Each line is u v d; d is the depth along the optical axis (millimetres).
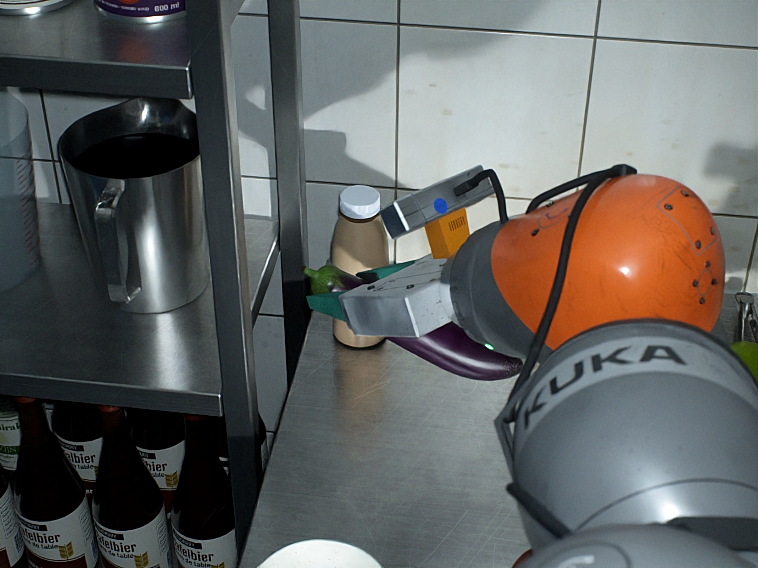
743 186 1336
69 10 1070
